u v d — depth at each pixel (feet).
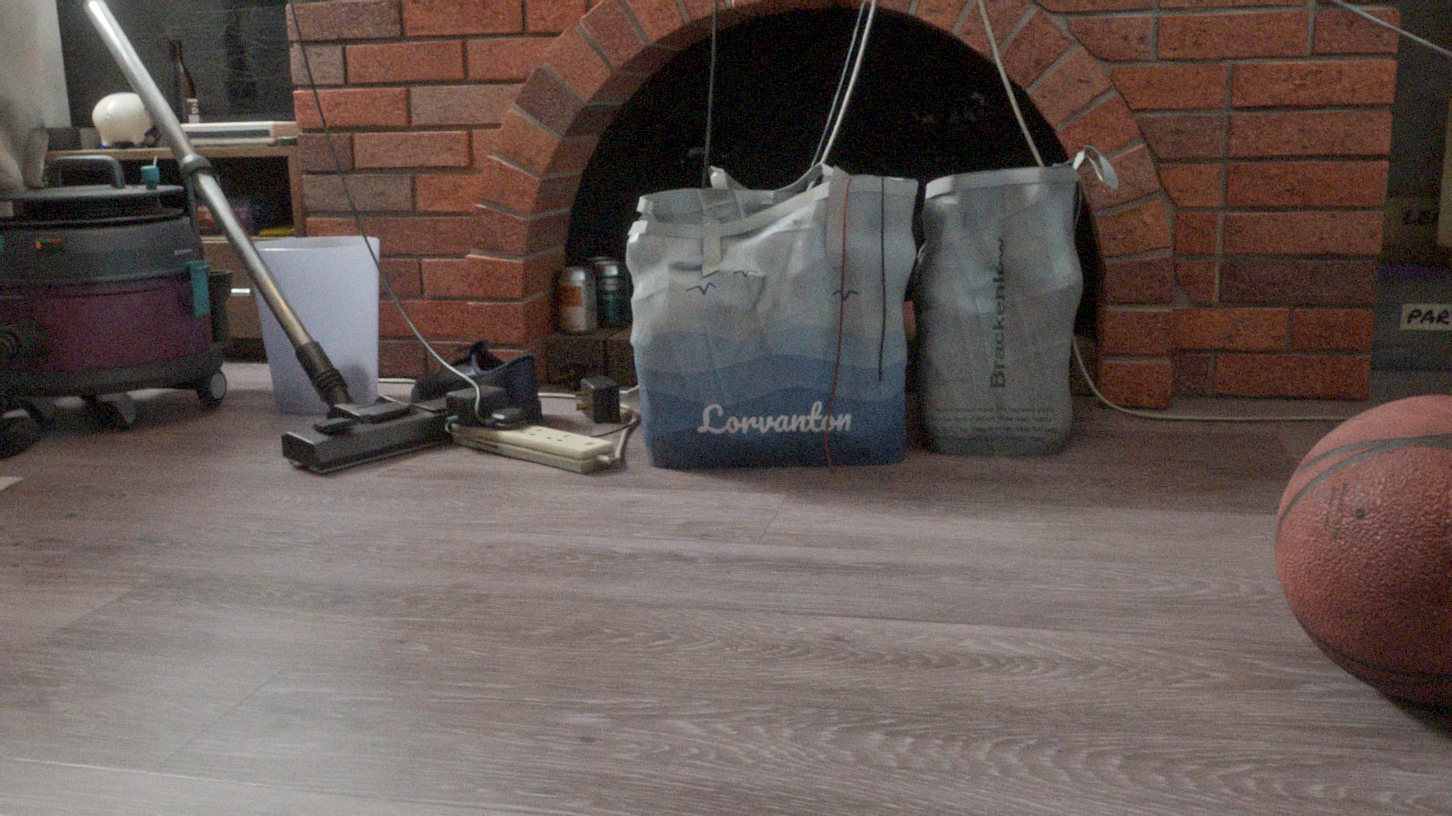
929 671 3.556
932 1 6.326
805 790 2.946
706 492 5.293
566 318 7.441
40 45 9.104
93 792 3.003
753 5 6.573
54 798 2.979
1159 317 6.422
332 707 3.419
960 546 4.567
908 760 3.071
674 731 3.244
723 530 4.805
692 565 4.439
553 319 7.611
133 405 6.645
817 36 8.271
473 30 7.167
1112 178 5.848
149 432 6.561
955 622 3.892
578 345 7.422
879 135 8.311
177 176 9.637
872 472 5.528
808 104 8.365
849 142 8.362
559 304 7.469
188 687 3.560
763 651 3.715
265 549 4.708
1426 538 2.946
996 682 3.477
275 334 6.775
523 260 7.105
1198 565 4.320
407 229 7.529
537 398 6.520
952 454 5.773
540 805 2.908
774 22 8.065
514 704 3.414
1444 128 7.688
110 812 2.913
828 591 4.169
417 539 4.782
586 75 6.767
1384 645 3.053
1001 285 5.631
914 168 7.500
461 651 3.764
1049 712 3.297
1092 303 8.269
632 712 3.353
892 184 5.421
